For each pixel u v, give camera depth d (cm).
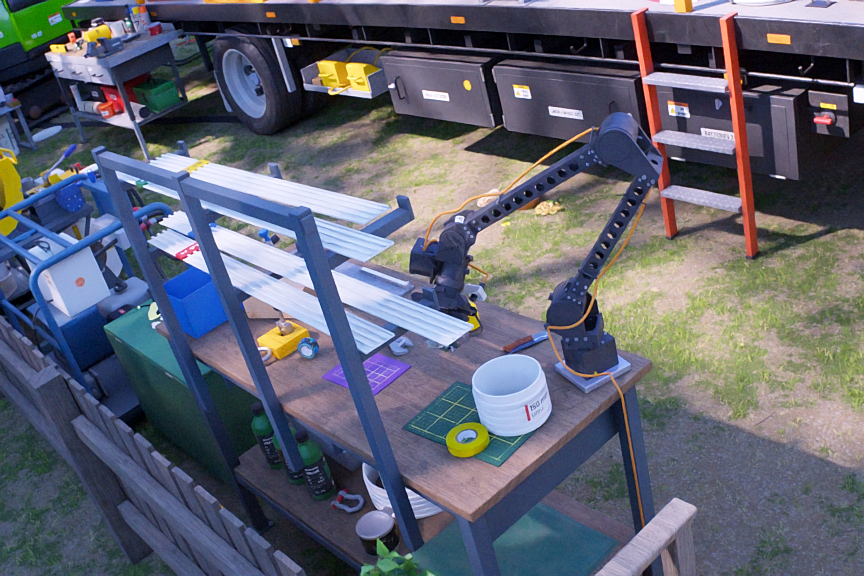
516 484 183.5
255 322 260.7
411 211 176.9
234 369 242.0
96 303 389.6
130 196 478.1
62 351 348.9
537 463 186.2
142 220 421.9
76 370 353.4
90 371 382.1
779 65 369.8
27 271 510.3
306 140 631.5
